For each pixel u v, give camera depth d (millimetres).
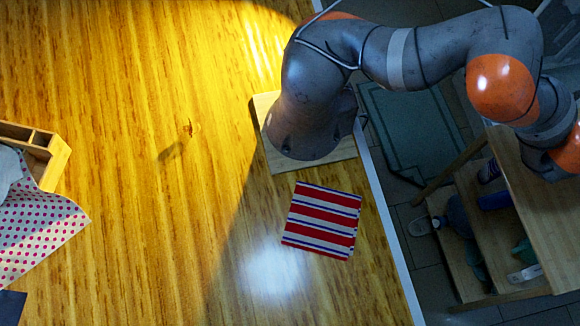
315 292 1355
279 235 1405
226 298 1331
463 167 1826
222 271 1356
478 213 1764
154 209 1405
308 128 1345
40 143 1378
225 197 1433
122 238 1369
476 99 932
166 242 1374
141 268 1343
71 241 1355
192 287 1335
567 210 1447
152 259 1354
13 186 1319
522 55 890
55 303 1295
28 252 1335
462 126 2436
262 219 1418
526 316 2123
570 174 1174
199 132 1501
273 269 1369
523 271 1592
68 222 1372
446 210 2089
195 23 1642
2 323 1267
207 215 1410
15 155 1353
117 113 1504
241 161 1477
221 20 1654
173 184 1436
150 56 1584
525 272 1592
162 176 1442
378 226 1436
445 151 2372
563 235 1418
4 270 1314
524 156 1176
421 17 2659
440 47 983
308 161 1478
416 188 2298
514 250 1650
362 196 1466
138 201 1410
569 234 1421
